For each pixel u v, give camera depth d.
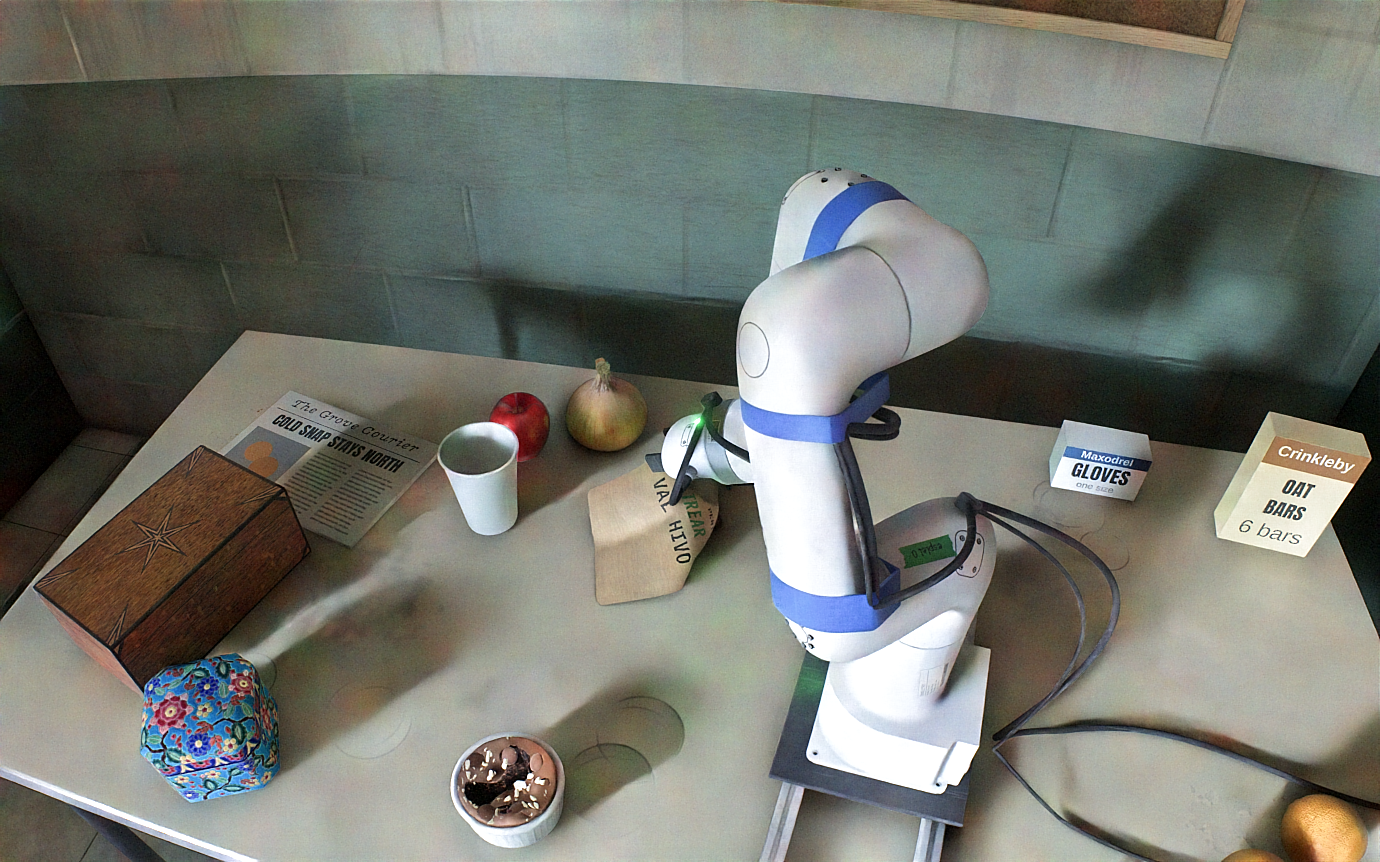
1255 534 0.964
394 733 0.817
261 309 1.848
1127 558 0.969
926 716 0.715
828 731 0.771
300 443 1.123
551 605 0.936
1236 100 1.156
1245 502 0.942
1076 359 1.519
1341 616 0.888
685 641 0.900
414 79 1.421
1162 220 1.309
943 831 0.716
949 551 0.590
